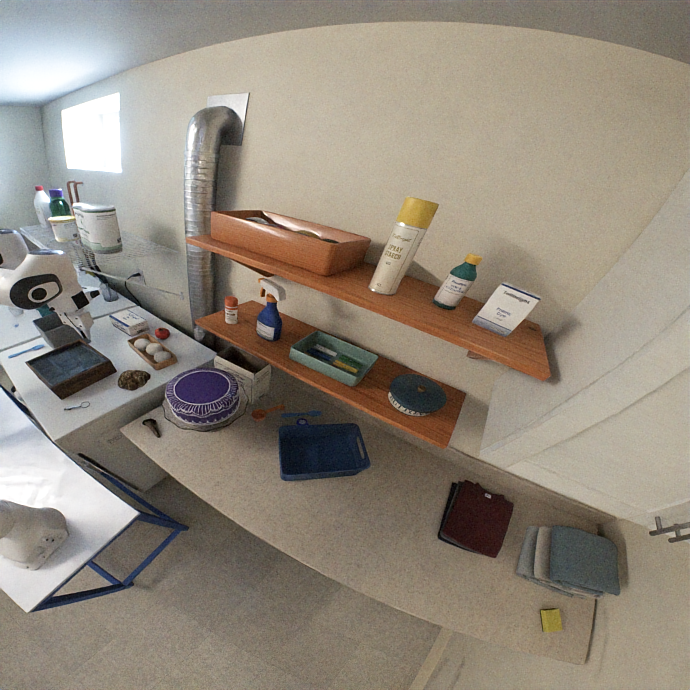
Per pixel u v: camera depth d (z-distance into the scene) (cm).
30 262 40.8
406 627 85.8
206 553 106.1
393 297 50.0
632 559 52.4
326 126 51.5
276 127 56.6
